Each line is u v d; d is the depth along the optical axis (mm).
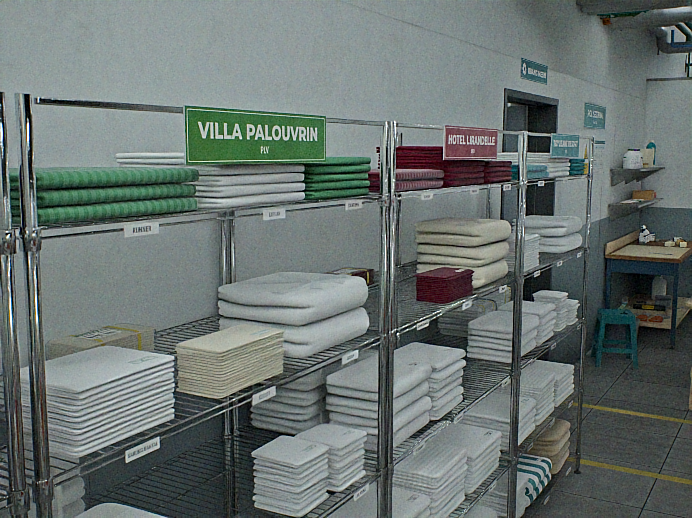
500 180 3113
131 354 1554
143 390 1474
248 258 2707
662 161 8917
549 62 5612
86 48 2045
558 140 3671
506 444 3525
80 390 1339
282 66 2803
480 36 4429
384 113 3497
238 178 1673
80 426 1344
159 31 2267
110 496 2226
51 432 1376
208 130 1531
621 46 7645
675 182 8875
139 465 2317
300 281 2136
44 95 1943
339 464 2157
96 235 2117
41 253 1967
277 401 2602
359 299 2170
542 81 5487
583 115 6553
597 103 6951
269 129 1703
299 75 2899
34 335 1223
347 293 2111
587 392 6071
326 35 3040
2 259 1166
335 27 3092
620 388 6177
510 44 4872
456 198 4287
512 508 3456
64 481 1295
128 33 2166
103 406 1388
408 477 2815
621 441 5046
